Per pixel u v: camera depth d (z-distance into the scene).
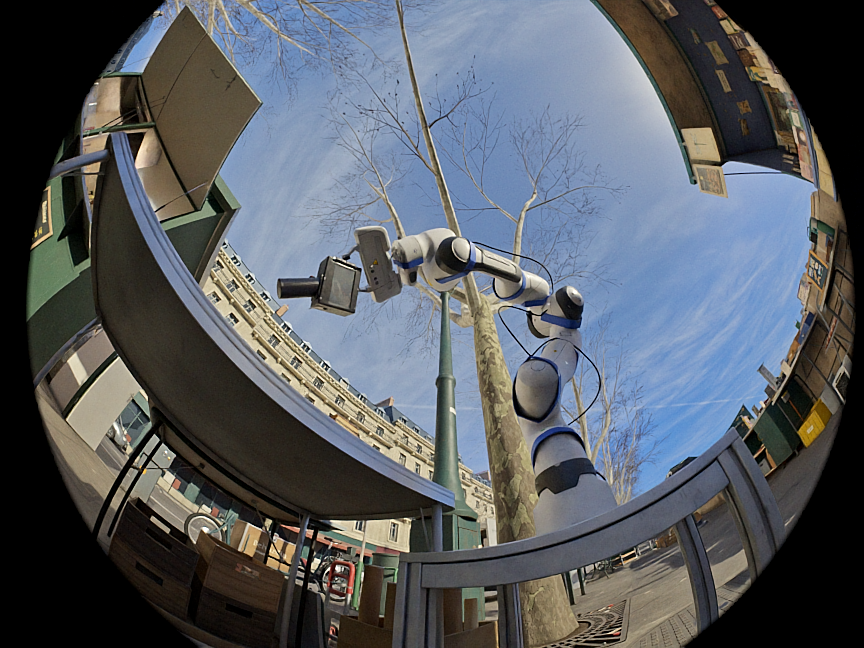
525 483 1.447
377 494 0.412
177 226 1.132
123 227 0.143
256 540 1.322
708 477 0.106
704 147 0.733
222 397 0.288
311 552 0.551
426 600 0.168
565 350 0.601
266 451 0.360
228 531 1.231
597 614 0.503
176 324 0.222
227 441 0.371
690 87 0.652
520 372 0.504
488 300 4.459
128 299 0.203
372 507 0.464
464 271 0.564
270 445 0.344
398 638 0.106
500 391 2.358
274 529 0.737
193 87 0.745
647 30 0.491
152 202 1.452
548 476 0.343
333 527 0.670
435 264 0.598
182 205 1.561
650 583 0.579
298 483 0.429
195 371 0.265
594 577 2.389
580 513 0.253
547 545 0.167
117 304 0.208
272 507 0.655
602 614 0.463
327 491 0.431
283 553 1.441
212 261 2.005
